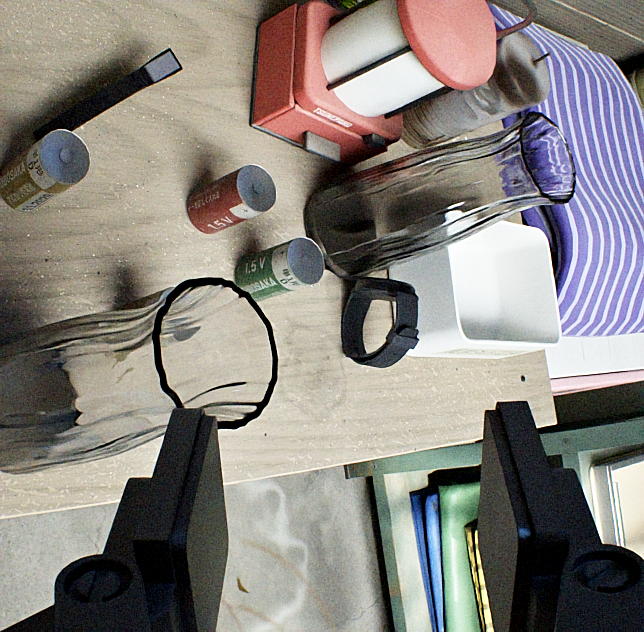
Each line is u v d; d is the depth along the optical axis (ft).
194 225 2.203
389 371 2.567
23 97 1.960
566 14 4.442
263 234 2.355
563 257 3.445
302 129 2.395
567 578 0.393
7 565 4.383
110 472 1.936
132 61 2.179
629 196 3.924
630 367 4.218
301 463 2.293
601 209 3.617
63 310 1.936
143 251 2.102
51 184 1.775
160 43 2.248
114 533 0.466
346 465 5.994
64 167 1.773
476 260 2.913
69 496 1.860
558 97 3.708
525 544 0.420
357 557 5.945
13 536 4.439
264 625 5.349
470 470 6.346
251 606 5.316
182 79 2.274
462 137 3.021
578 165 3.691
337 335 2.460
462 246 2.869
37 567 4.489
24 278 1.888
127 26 2.188
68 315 1.942
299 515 5.692
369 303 2.508
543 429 6.636
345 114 2.325
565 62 3.801
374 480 5.838
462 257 2.867
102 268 2.021
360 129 2.383
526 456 0.469
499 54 2.484
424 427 2.620
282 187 2.431
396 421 2.548
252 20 2.478
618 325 3.851
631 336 4.280
